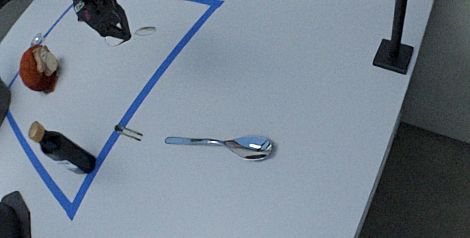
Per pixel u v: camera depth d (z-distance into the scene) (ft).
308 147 1.409
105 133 1.443
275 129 1.466
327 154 1.387
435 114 3.656
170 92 1.607
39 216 1.085
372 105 1.535
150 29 1.481
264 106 1.544
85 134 1.434
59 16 2.201
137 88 1.630
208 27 1.912
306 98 1.568
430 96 3.404
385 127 1.462
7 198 1.066
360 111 1.517
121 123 1.483
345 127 1.467
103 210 1.178
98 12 1.058
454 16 2.387
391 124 1.470
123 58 1.786
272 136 1.444
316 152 1.393
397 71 1.637
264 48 1.779
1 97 1.443
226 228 1.180
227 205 1.241
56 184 1.225
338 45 1.776
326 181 1.311
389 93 1.575
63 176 1.261
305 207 1.243
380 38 1.802
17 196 1.096
